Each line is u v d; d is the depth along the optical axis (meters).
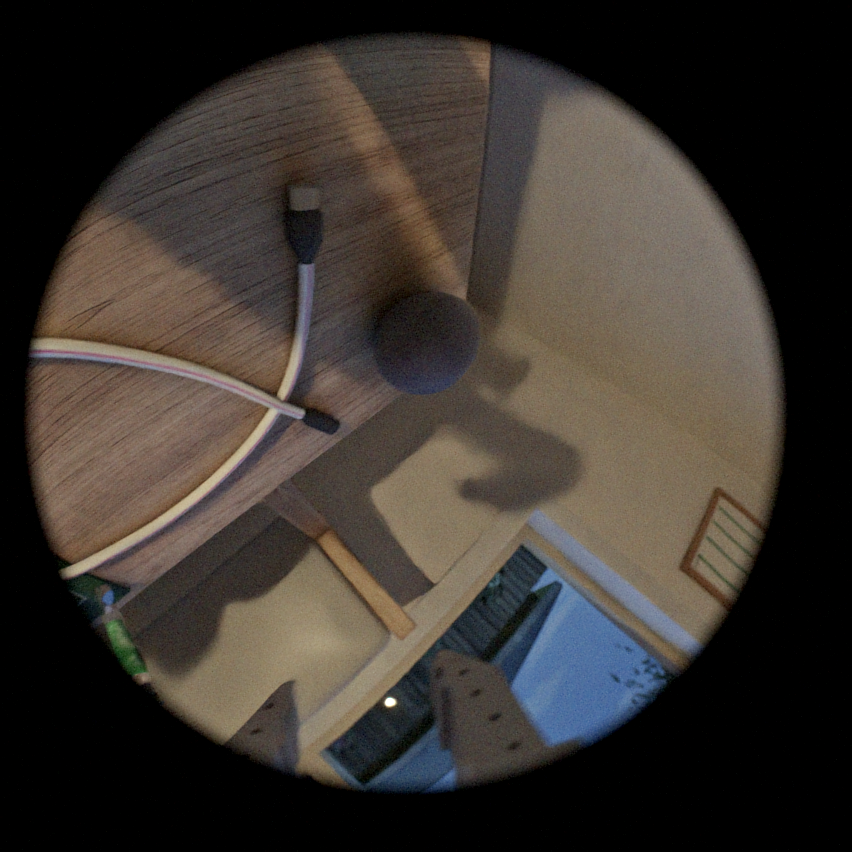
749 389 0.847
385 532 0.942
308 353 0.179
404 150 0.143
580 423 1.140
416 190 0.163
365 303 0.187
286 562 0.539
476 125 0.161
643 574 0.822
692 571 0.808
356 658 0.480
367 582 0.543
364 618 0.509
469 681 0.074
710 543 0.855
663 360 1.030
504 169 1.053
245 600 0.506
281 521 0.576
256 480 0.211
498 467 1.052
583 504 0.968
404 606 0.827
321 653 0.477
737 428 0.937
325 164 0.123
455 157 0.166
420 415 1.181
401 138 0.138
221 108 0.087
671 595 0.781
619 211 0.874
